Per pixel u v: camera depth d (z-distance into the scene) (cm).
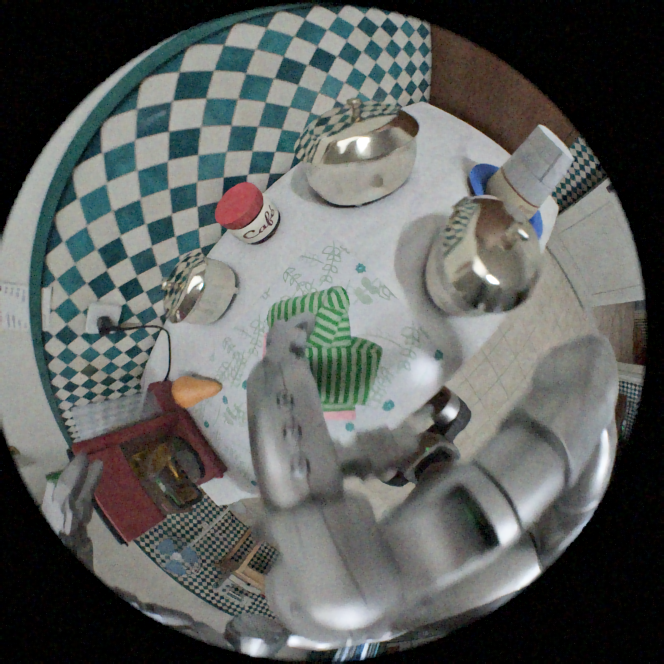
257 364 10.1
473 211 12.4
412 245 25.1
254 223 26.1
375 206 26.5
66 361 16.5
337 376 26.4
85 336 20.2
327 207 28.6
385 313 26.4
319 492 5.8
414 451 8.9
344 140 14.5
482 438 86.7
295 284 30.0
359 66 10.0
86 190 6.6
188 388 30.8
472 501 5.8
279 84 11.6
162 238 24.6
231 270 30.9
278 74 9.5
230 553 92.8
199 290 23.8
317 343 27.0
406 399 25.5
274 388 8.7
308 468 6.4
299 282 29.8
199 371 36.1
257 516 135.9
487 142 17.3
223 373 34.0
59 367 14.6
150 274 27.8
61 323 12.9
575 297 55.3
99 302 20.3
